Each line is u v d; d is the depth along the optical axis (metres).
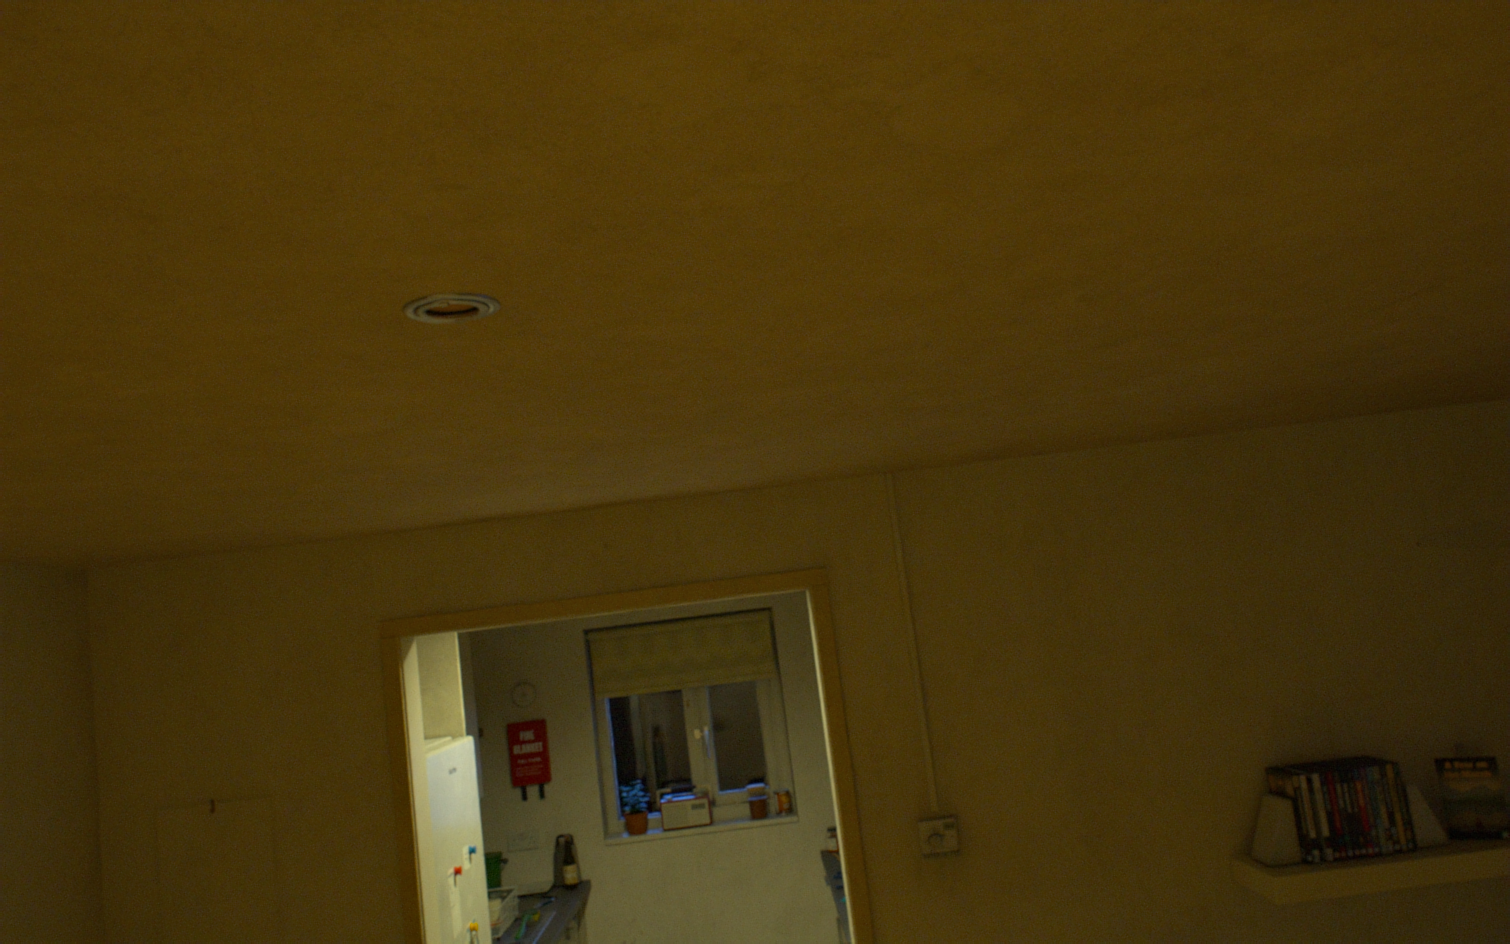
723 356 1.374
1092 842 2.683
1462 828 2.571
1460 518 2.781
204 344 1.074
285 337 1.083
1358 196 1.052
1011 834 2.686
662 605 2.755
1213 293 1.359
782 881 5.390
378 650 2.742
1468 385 2.481
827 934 5.359
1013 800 2.696
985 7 0.631
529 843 5.406
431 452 1.772
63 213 0.751
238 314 0.999
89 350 1.049
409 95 0.651
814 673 5.514
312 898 2.668
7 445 1.382
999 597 2.757
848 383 1.631
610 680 5.581
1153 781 2.701
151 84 0.605
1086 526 2.779
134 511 1.988
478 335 1.156
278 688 2.731
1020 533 2.777
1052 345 1.542
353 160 0.725
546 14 0.585
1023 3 0.632
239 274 0.902
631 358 1.329
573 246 0.931
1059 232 1.051
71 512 1.919
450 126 0.695
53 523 2.011
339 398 1.350
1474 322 1.750
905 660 2.738
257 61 0.596
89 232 0.786
